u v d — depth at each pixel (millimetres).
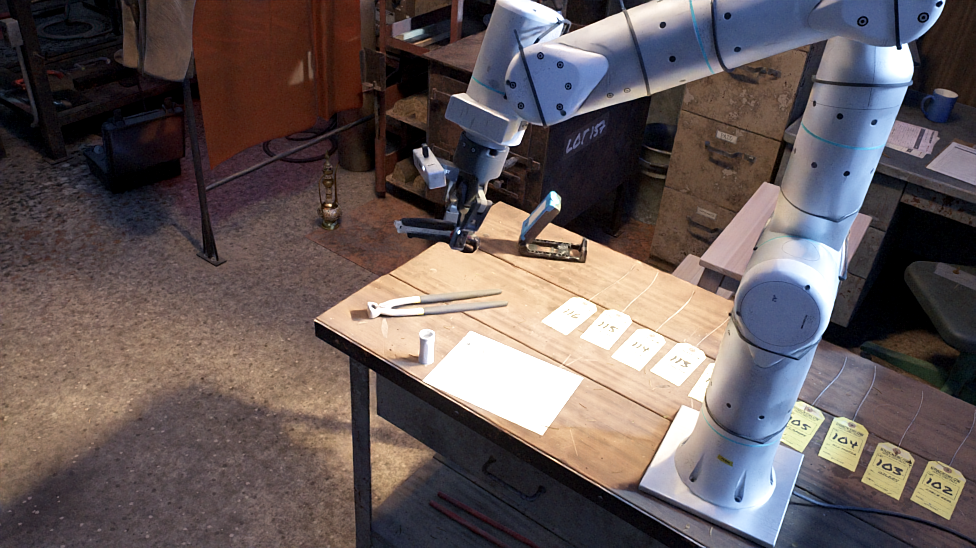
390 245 3299
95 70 4044
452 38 2985
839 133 982
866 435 1408
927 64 3011
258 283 3035
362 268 3160
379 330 1550
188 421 2449
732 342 1130
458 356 1504
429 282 1689
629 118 3079
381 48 3220
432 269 1726
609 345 1560
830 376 1532
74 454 2315
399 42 3155
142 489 2233
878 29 845
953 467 1362
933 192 2491
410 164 3557
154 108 4192
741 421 1168
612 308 1660
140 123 3269
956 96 2789
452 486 2041
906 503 1290
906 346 2995
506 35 1096
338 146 3772
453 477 2065
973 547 1228
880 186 2579
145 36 2521
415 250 3282
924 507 1286
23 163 3641
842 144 987
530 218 1783
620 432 1375
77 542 2082
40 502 2174
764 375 1112
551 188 2768
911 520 1263
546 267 1764
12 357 2620
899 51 938
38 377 2555
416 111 3332
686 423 1386
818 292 1010
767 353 1081
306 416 2500
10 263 3029
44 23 5038
